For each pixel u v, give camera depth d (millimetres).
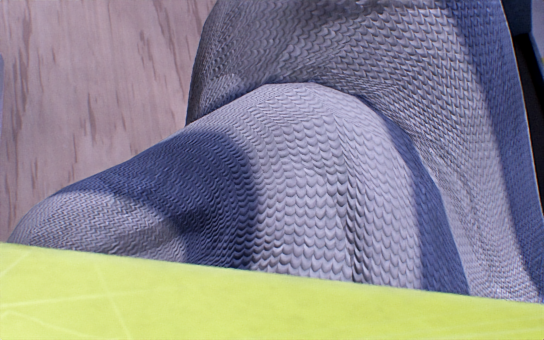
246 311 51
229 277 53
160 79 454
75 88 456
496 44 140
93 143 443
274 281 53
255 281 53
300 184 125
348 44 147
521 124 143
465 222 137
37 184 438
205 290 52
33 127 450
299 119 129
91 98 453
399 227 123
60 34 469
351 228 122
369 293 53
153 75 455
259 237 124
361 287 53
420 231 125
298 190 124
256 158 129
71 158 441
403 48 143
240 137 132
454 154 140
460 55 140
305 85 139
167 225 135
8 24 474
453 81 141
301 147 127
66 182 437
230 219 127
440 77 141
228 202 129
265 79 151
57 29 470
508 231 139
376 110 142
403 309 52
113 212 137
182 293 51
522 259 138
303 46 149
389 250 122
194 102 154
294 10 148
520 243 139
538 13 1612
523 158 142
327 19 147
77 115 450
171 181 136
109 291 51
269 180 126
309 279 54
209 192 132
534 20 1607
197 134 137
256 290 52
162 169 137
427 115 142
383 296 53
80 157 441
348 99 134
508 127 141
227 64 152
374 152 127
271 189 126
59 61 463
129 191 137
